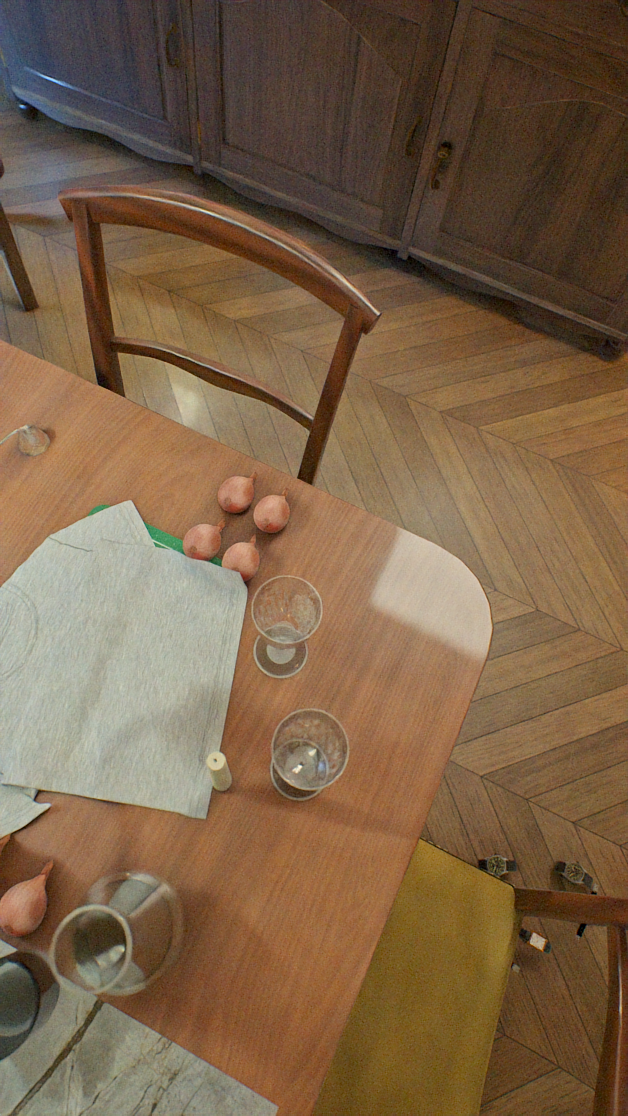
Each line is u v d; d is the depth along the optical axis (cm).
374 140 181.7
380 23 157.3
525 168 169.9
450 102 164.5
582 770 156.6
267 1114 66.9
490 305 213.2
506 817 151.1
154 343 112.2
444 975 97.5
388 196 193.3
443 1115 91.2
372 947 73.5
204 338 199.4
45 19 195.6
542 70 150.0
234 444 185.4
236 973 71.5
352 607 89.3
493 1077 131.2
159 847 76.0
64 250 209.2
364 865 76.8
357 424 191.2
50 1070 67.0
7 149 225.9
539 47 146.5
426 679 86.1
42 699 80.0
